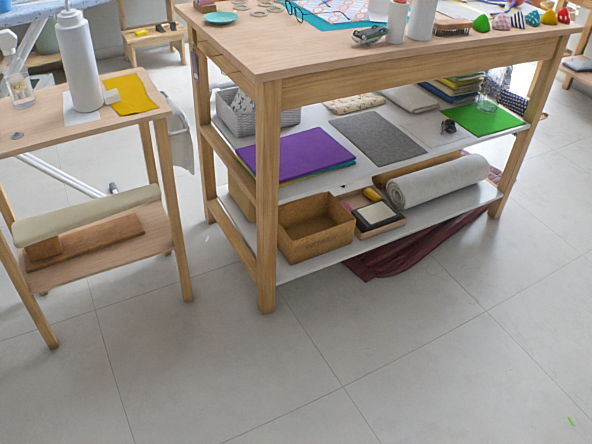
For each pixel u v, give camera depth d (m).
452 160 1.913
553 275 1.669
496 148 2.349
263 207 1.214
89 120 1.043
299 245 1.455
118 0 2.793
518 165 1.733
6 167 2.125
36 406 1.235
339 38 1.115
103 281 1.607
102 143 2.290
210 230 1.822
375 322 1.505
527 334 1.465
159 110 1.080
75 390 1.284
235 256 1.719
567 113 2.717
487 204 1.953
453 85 1.637
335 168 1.330
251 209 1.610
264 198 1.195
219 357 1.394
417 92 1.701
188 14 1.245
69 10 0.934
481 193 1.818
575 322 1.499
